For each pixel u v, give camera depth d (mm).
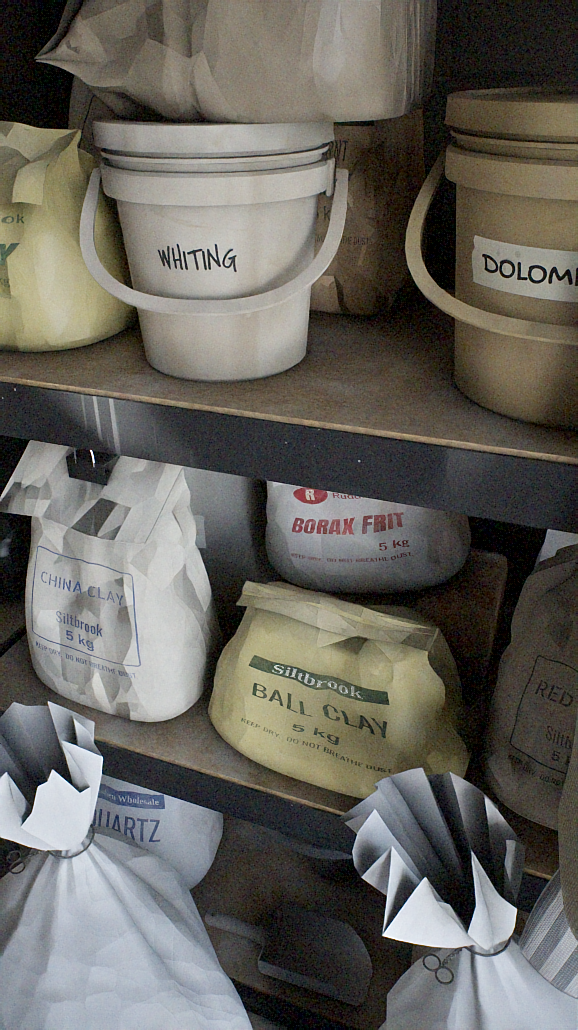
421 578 960
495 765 836
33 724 878
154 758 932
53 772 783
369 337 826
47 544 924
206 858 1206
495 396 637
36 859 836
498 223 572
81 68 632
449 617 951
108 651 920
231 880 1238
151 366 760
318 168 654
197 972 774
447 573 963
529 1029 653
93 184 711
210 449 689
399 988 720
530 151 530
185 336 695
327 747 850
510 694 802
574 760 637
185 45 568
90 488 868
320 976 1106
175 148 599
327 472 657
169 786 944
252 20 542
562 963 638
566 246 546
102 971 751
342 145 813
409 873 653
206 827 1197
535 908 649
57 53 632
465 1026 666
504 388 627
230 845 1293
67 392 718
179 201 621
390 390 697
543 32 874
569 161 514
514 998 667
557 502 595
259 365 714
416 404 669
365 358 770
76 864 818
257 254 658
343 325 863
